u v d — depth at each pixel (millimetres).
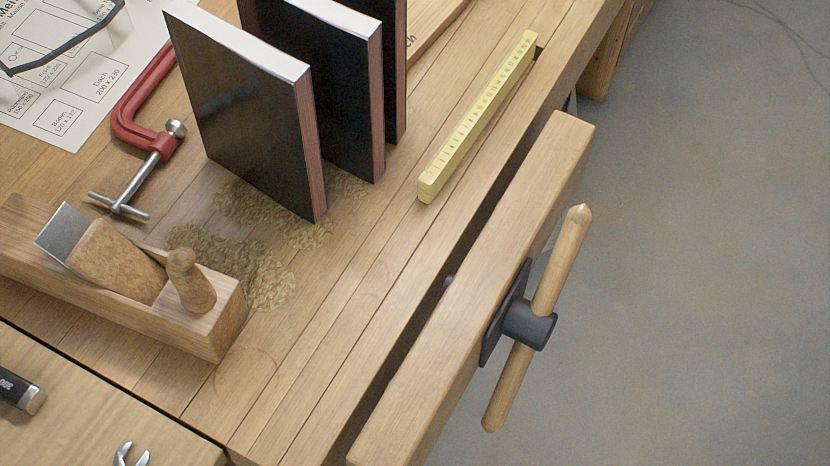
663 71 2167
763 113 2102
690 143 2056
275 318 850
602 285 1866
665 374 1765
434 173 895
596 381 1757
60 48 960
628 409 1727
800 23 2251
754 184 1998
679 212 1959
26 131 961
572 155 949
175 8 765
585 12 1056
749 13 2267
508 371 922
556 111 980
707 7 2277
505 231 901
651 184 1997
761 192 1987
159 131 963
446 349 834
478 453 1682
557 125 970
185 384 815
